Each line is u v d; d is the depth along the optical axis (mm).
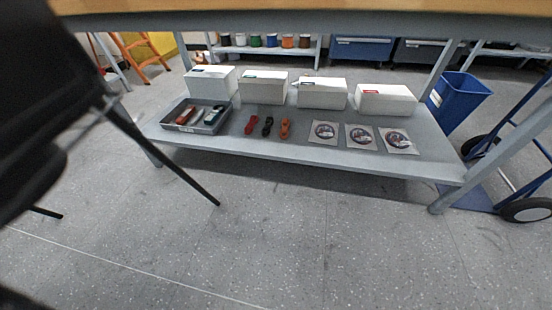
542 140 1309
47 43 296
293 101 1246
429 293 722
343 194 1055
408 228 907
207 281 779
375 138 962
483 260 793
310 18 482
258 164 1234
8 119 242
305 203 1023
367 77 2110
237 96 1319
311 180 1130
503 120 949
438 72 1051
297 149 923
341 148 918
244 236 908
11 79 247
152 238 912
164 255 855
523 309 669
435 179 777
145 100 1902
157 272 807
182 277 791
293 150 919
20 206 303
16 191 296
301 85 1146
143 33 2116
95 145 1426
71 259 849
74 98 336
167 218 985
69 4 551
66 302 732
